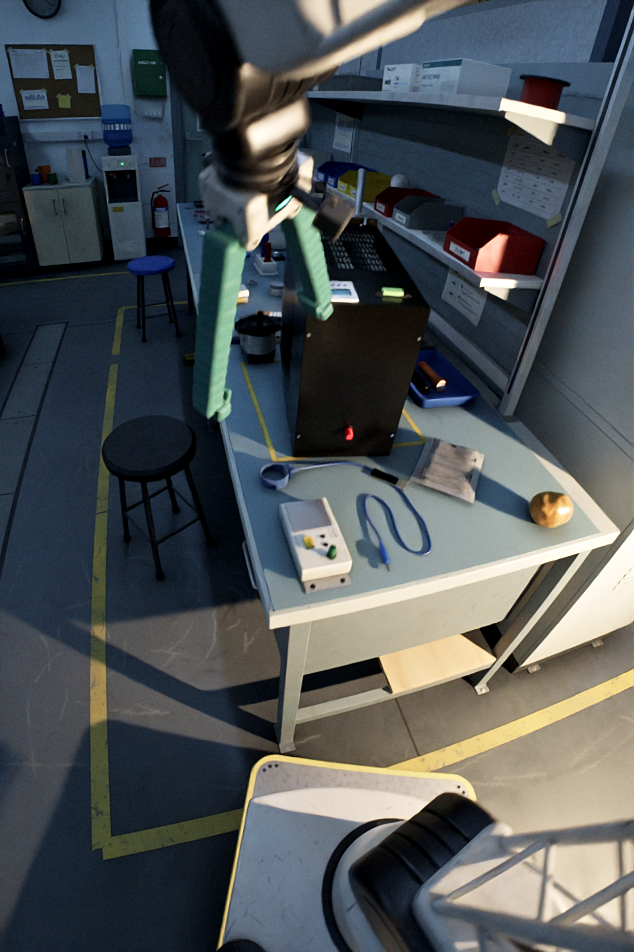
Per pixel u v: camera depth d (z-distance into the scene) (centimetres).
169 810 107.9
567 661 148.6
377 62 164.3
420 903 31.8
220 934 71.0
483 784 118.0
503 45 102.1
